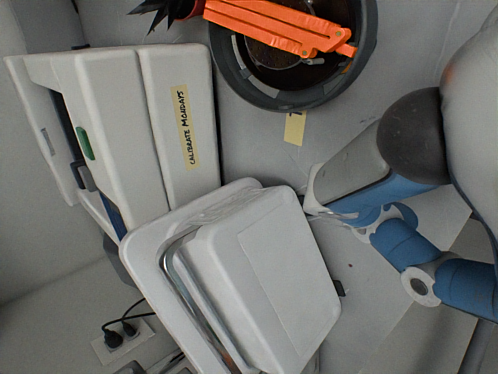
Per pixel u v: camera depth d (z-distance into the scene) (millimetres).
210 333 189
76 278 675
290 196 250
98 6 393
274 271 222
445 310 568
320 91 155
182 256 214
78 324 555
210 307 222
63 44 466
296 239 249
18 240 567
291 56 143
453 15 127
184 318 209
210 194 253
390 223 105
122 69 201
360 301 273
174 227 218
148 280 197
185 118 260
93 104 198
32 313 574
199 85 255
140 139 237
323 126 217
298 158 250
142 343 521
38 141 406
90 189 294
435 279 82
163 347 515
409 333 526
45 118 392
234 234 201
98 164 245
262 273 212
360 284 263
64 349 502
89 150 238
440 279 80
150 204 274
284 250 235
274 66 153
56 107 381
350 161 58
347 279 273
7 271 573
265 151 277
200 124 276
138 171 249
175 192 290
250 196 249
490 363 461
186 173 290
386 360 479
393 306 244
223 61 181
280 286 224
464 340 503
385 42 157
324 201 79
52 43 453
